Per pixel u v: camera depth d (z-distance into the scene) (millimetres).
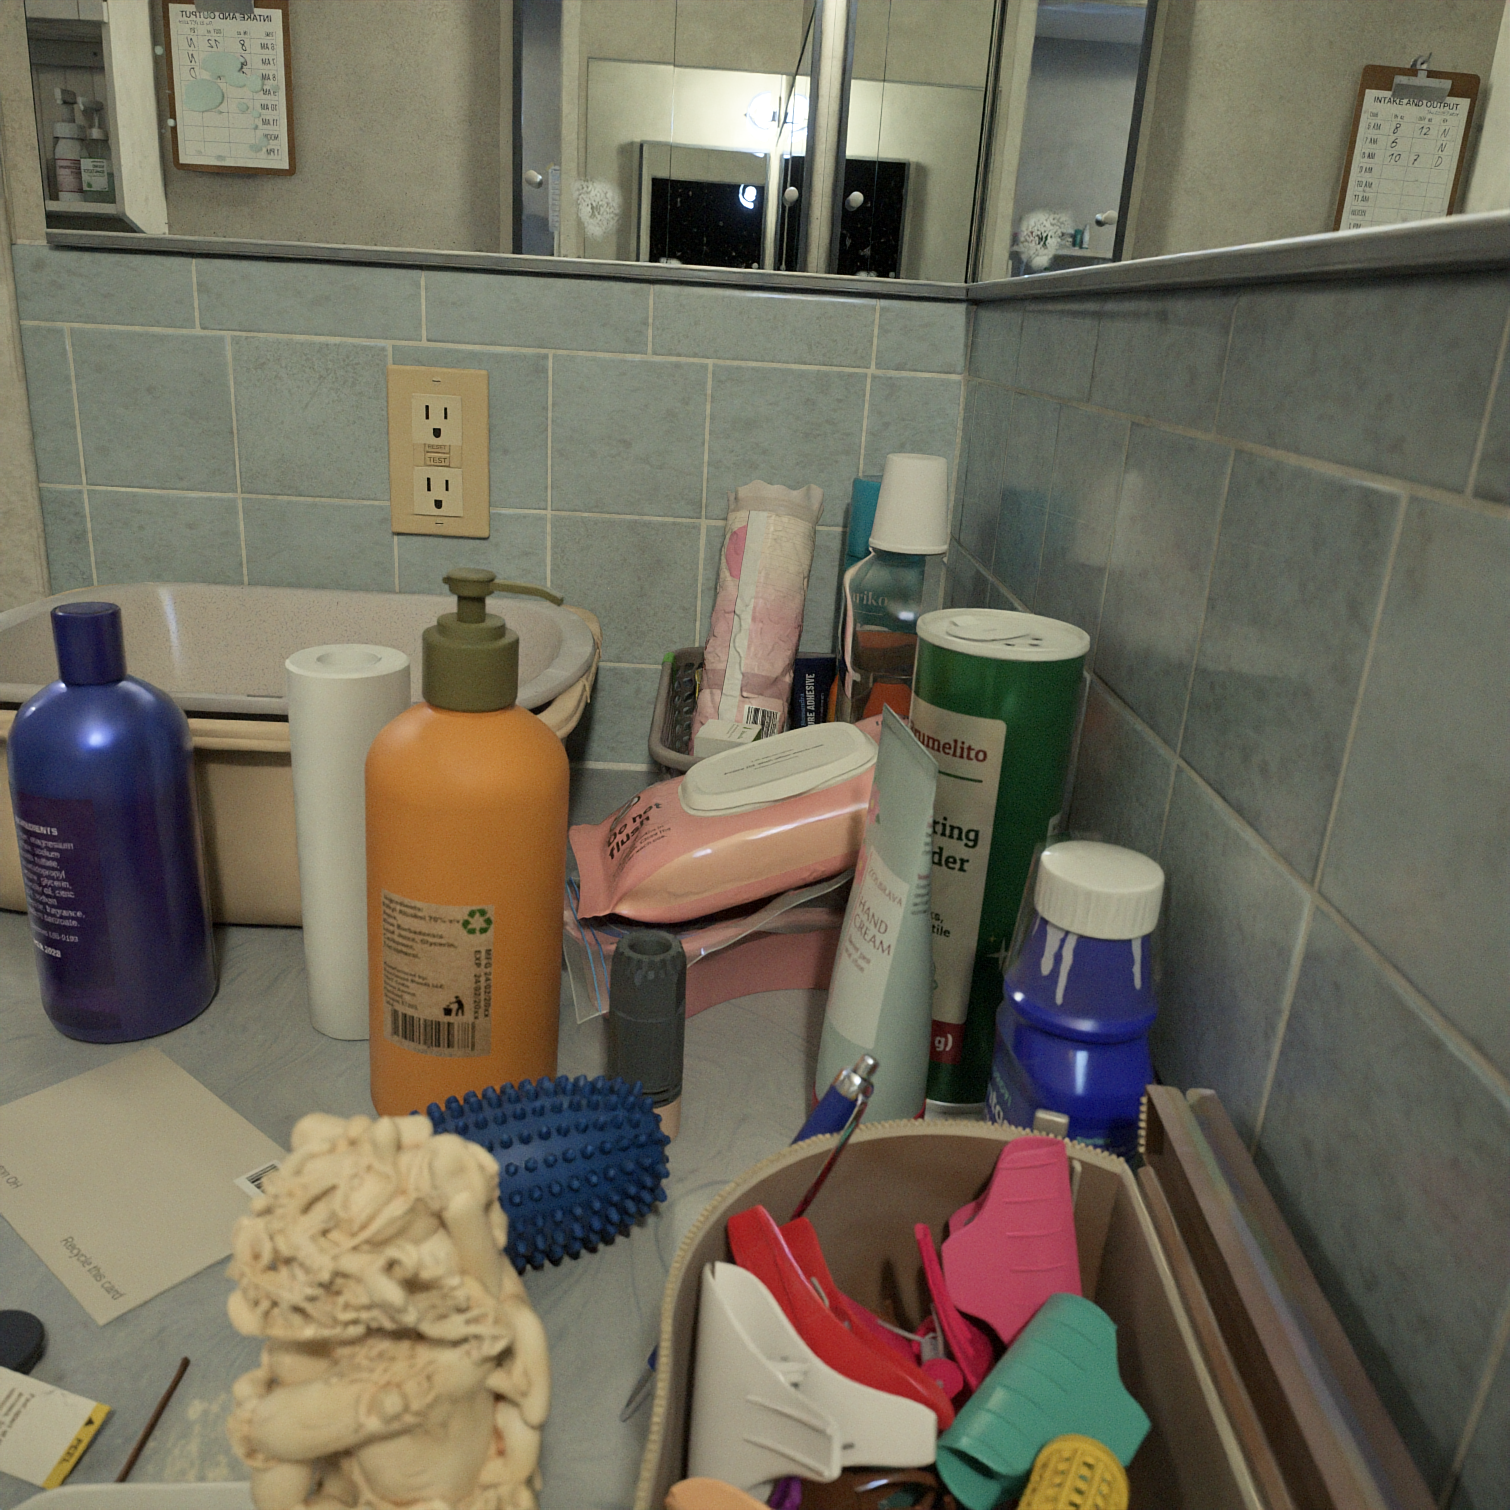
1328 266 327
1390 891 295
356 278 820
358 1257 231
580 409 851
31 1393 368
